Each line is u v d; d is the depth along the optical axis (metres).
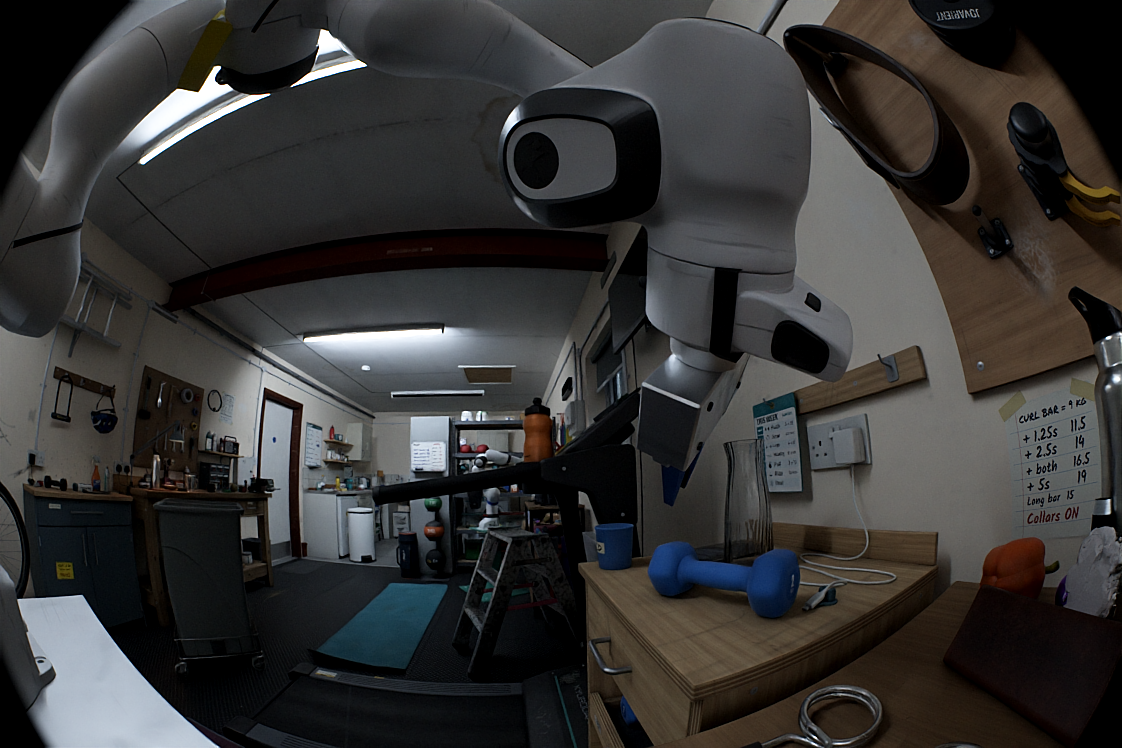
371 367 4.025
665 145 0.121
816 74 0.287
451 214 1.671
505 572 1.596
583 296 2.689
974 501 0.236
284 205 1.266
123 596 0.712
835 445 0.481
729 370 0.202
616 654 0.415
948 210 0.211
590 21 0.631
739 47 0.072
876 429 0.427
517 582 3.338
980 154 0.115
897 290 0.355
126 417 1.125
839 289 0.480
